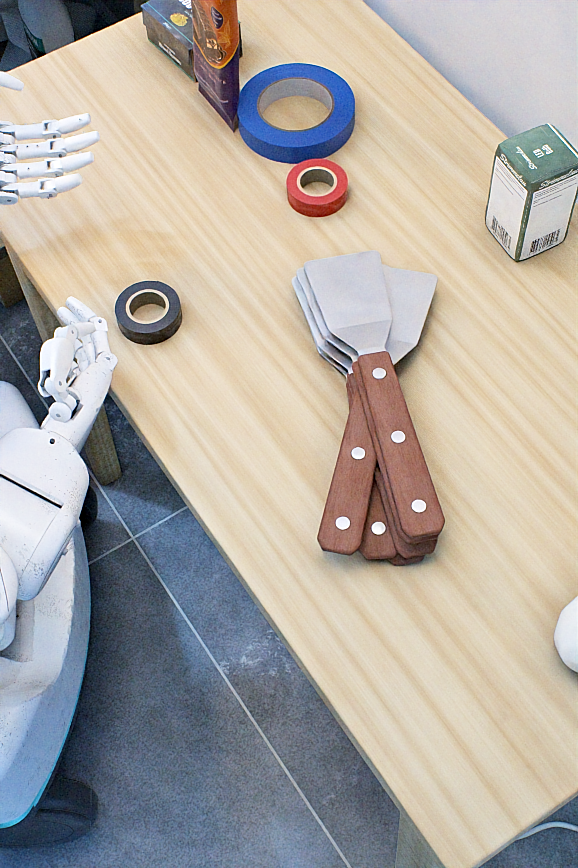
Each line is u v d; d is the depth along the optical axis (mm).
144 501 1906
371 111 1280
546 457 1051
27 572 878
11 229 1209
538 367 1101
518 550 1005
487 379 1096
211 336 1131
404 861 1209
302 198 1192
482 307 1139
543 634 966
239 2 1378
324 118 1276
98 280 1171
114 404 2004
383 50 1328
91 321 1046
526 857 1604
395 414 1019
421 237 1186
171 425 1081
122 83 1314
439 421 1074
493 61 1299
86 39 1353
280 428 1075
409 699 941
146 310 1150
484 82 1335
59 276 1175
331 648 965
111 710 1728
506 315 1133
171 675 1753
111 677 1754
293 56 1328
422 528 962
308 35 1345
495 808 895
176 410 1089
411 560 998
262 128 1238
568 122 1237
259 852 1618
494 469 1046
